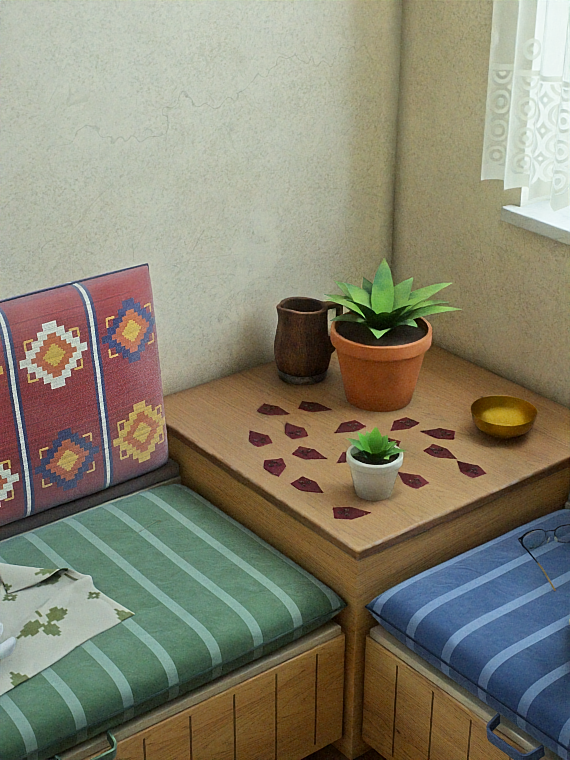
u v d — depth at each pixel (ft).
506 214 9.595
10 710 7.131
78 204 8.871
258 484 8.745
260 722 8.159
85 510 9.093
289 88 9.623
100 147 8.822
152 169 9.137
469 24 9.524
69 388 8.607
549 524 8.831
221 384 10.047
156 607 7.948
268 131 9.641
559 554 8.473
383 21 9.948
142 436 9.100
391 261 10.886
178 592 8.089
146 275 8.905
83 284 8.641
